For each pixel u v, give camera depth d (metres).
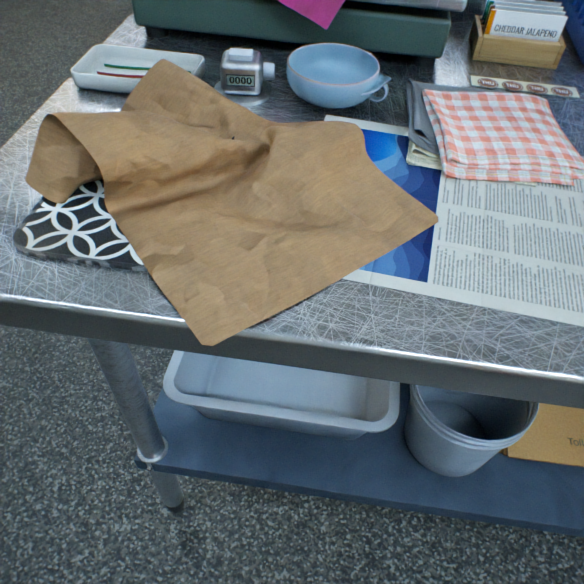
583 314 0.392
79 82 0.568
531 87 0.629
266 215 0.446
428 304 0.391
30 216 0.429
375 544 1.096
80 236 0.417
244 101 0.569
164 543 1.076
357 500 0.886
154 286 0.390
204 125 0.526
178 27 0.651
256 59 0.556
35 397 1.283
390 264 0.418
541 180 0.498
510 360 0.361
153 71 0.527
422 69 0.650
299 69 0.593
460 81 0.634
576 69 0.673
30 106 2.172
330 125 0.473
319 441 0.928
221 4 0.623
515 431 0.825
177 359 0.877
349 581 1.046
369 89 0.545
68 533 1.079
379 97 0.572
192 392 0.922
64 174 0.420
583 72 0.668
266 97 0.578
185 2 0.627
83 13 2.823
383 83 0.547
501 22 0.647
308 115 0.564
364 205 0.453
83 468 1.172
